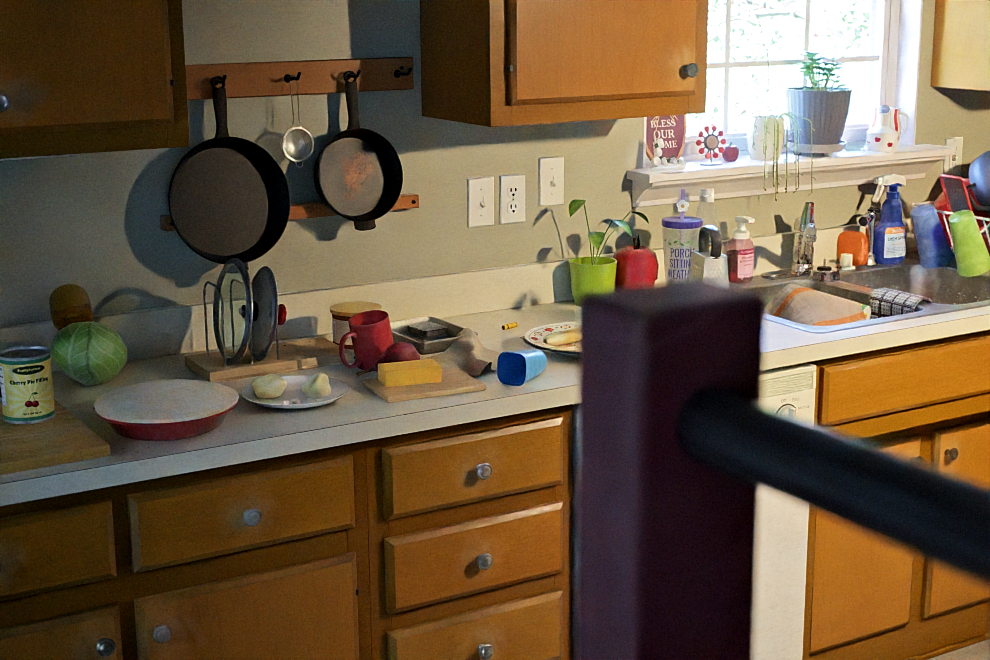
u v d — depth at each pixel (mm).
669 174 3501
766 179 3719
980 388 3409
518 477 2781
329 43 3094
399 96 3201
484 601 2822
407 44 3187
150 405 2451
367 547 2663
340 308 3047
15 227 2835
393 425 2599
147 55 2575
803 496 317
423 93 3215
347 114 3146
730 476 366
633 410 349
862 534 3436
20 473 2302
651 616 361
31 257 2862
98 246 2925
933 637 3671
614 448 357
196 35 2944
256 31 3007
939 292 3898
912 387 3290
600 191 3524
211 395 2511
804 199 3864
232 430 2515
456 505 2730
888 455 304
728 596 373
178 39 2618
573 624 2961
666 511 357
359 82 3126
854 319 3431
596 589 373
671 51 3152
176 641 2483
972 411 3440
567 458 2857
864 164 3838
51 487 2302
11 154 2509
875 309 3528
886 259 3901
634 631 361
